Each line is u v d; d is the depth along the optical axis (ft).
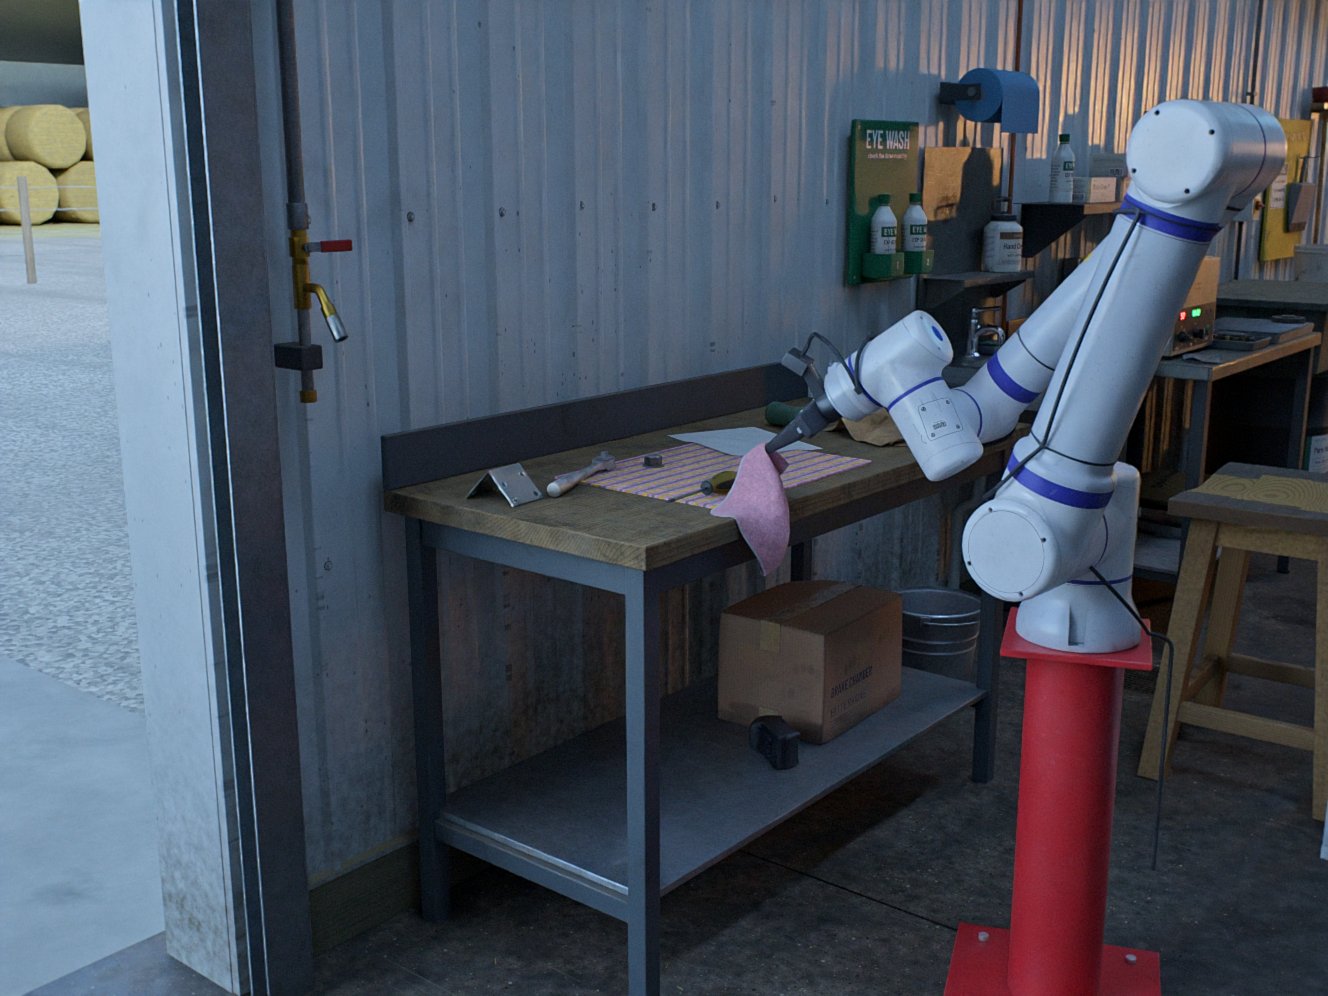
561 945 8.719
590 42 9.375
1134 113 16.547
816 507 8.279
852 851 9.904
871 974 8.403
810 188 11.609
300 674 8.274
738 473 7.966
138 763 11.372
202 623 7.701
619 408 9.810
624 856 8.222
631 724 7.519
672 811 8.792
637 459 9.123
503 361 9.178
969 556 7.048
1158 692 10.924
